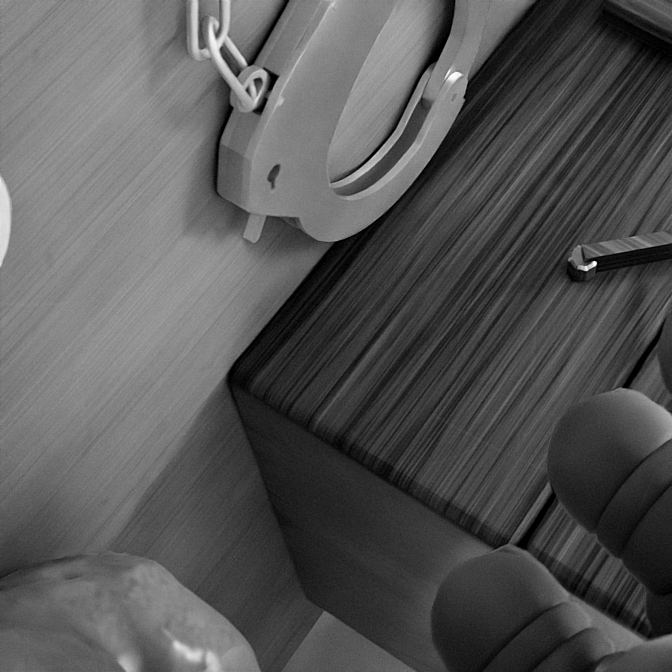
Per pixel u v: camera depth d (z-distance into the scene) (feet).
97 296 0.897
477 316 1.169
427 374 1.139
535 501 1.089
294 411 1.119
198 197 0.949
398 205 1.220
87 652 0.860
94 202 0.840
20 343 0.845
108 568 0.960
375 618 1.522
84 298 0.884
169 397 1.064
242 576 1.425
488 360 1.149
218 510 1.273
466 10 1.147
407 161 1.174
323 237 1.094
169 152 0.887
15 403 0.874
